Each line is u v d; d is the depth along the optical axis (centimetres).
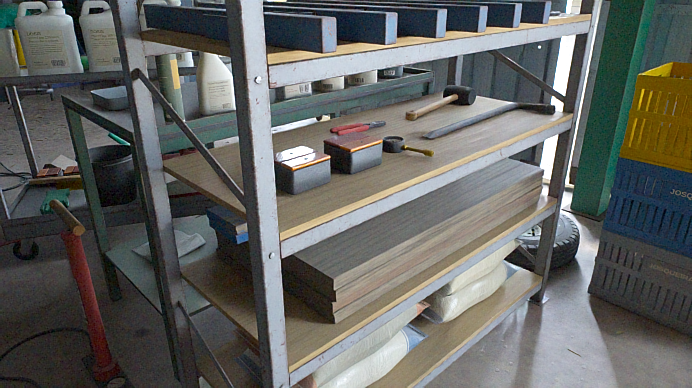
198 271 127.7
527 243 202.7
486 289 164.3
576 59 150.9
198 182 105.1
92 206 172.3
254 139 74.5
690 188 154.6
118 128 124.9
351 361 122.5
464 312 162.0
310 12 89.1
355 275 107.2
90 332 143.7
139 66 104.2
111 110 147.4
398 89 181.5
